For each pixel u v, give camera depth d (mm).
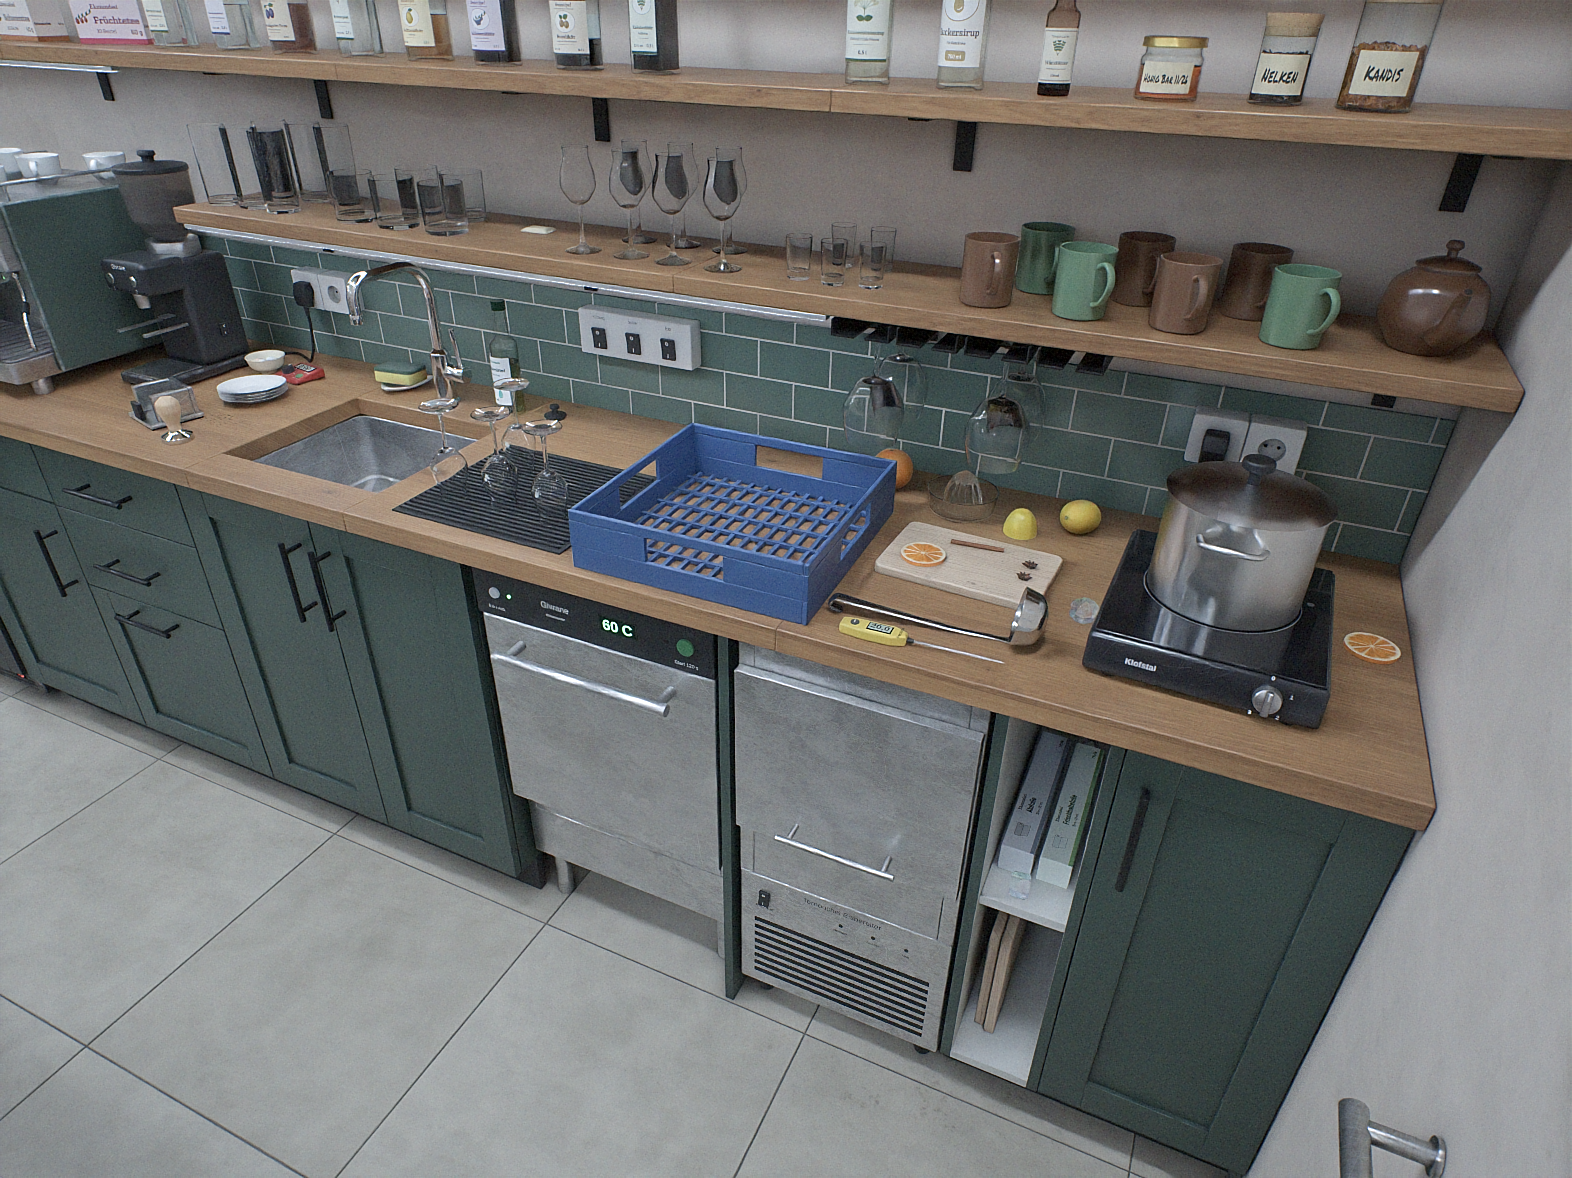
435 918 2086
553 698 1743
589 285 1656
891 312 1454
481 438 2050
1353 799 1143
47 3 2017
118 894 2128
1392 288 1270
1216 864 1306
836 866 1636
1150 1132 1598
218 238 2361
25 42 2009
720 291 1557
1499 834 920
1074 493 1752
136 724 2615
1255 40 1344
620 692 1580
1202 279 1280
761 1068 1807
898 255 1692
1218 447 1543
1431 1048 951
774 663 1479
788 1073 1799
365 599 1828
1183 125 1188
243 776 2450
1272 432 1524
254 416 2045
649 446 1942
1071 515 1618
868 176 1650
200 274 2150
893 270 1629
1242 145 1407
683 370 1978
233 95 2144
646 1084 1777
